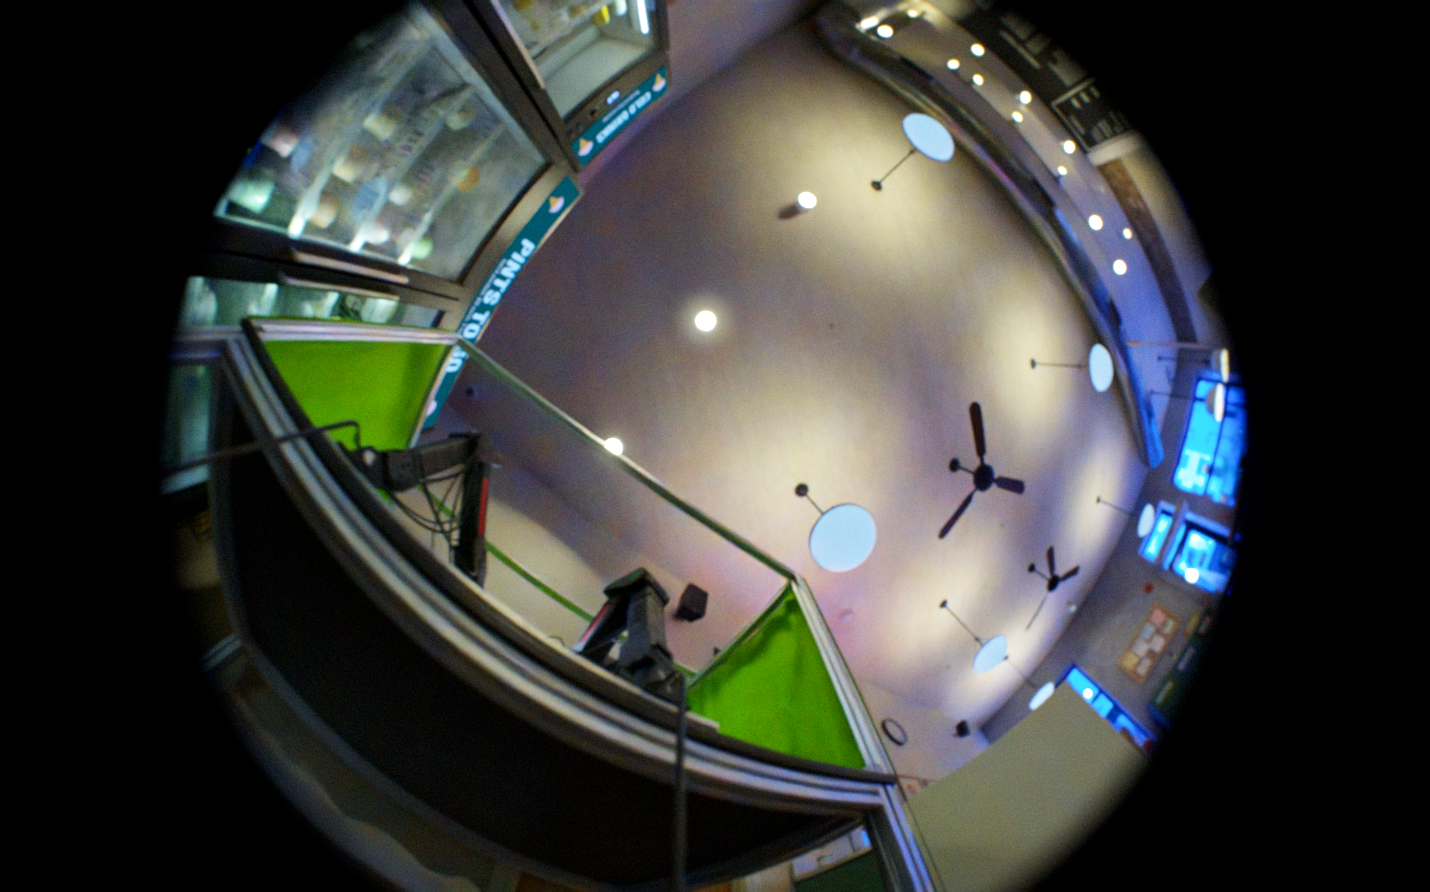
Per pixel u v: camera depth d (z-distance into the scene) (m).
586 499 3.086
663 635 0.611
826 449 3.034
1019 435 3.034
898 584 3.303
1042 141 2.215
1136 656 2.074
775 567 1.225
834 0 1.602
